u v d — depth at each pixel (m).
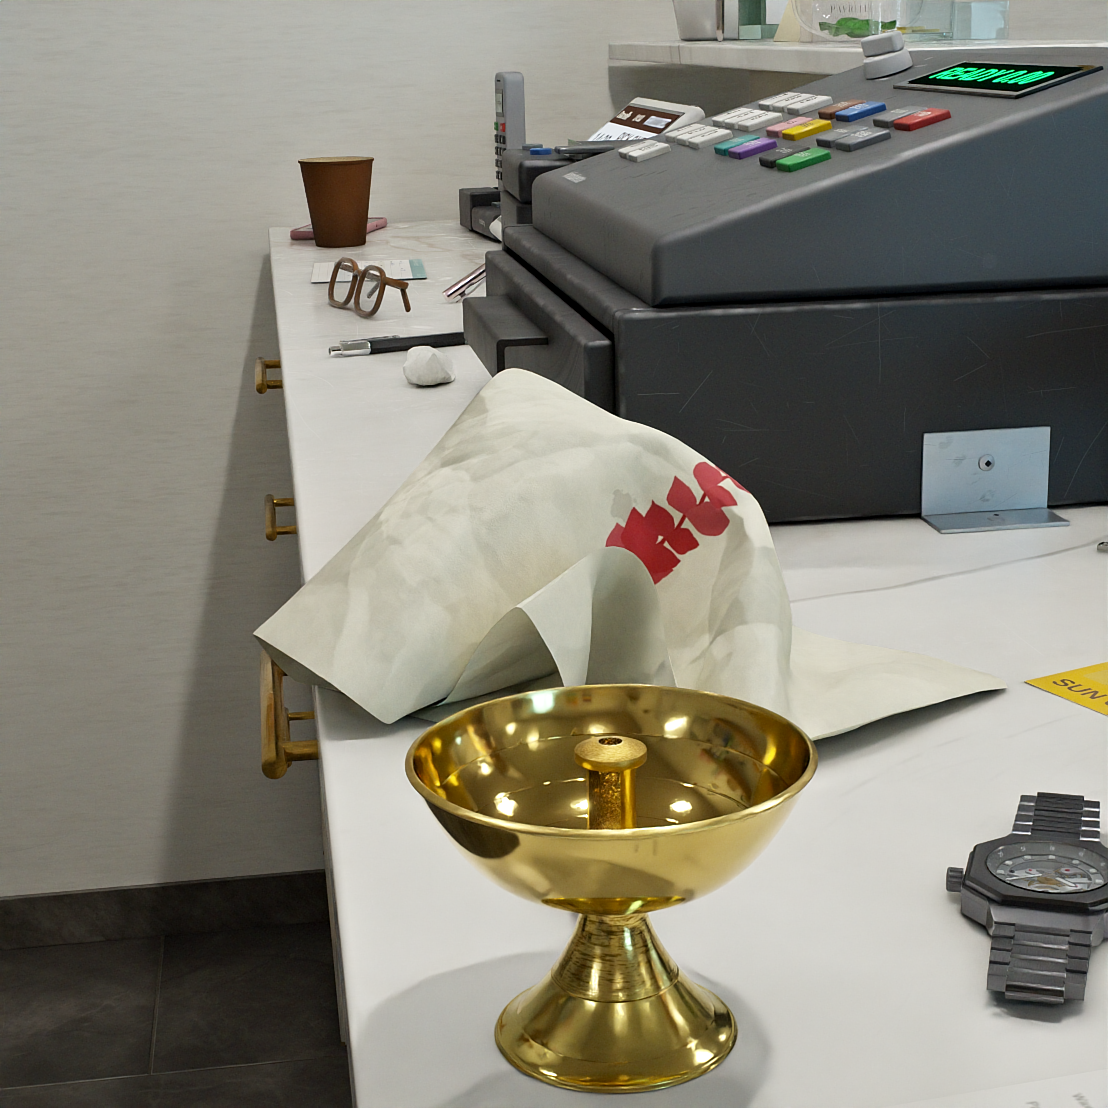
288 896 2.515
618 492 0.646
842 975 0.464
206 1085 2.144
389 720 0.630
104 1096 2.127
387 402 1.191
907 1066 0.423
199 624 2.413
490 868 0.402
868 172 0.851
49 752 2.426
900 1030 0.438
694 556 0.646
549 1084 0.420
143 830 2.472
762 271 0.854
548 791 0.457
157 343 2.316
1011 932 0.467
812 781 0.583
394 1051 0.435
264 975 2.390
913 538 0.851
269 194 2.291
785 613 0.622
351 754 0.614
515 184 1.377
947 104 0.948
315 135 2.281
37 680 2.400
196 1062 2.192
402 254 1.969
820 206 0.851
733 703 0.454
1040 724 0.625
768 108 1.149
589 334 0.875
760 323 0.848
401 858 0.536
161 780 2.458
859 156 0.882
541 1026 0.430
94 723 2.426
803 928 0.489
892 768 0.591
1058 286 0.881
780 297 0.860
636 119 1.784
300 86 2.264
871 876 0.517
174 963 2.427
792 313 0.849
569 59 2.303
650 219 0.899
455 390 1.225
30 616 2.378
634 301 0.874
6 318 2.282
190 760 2.457
